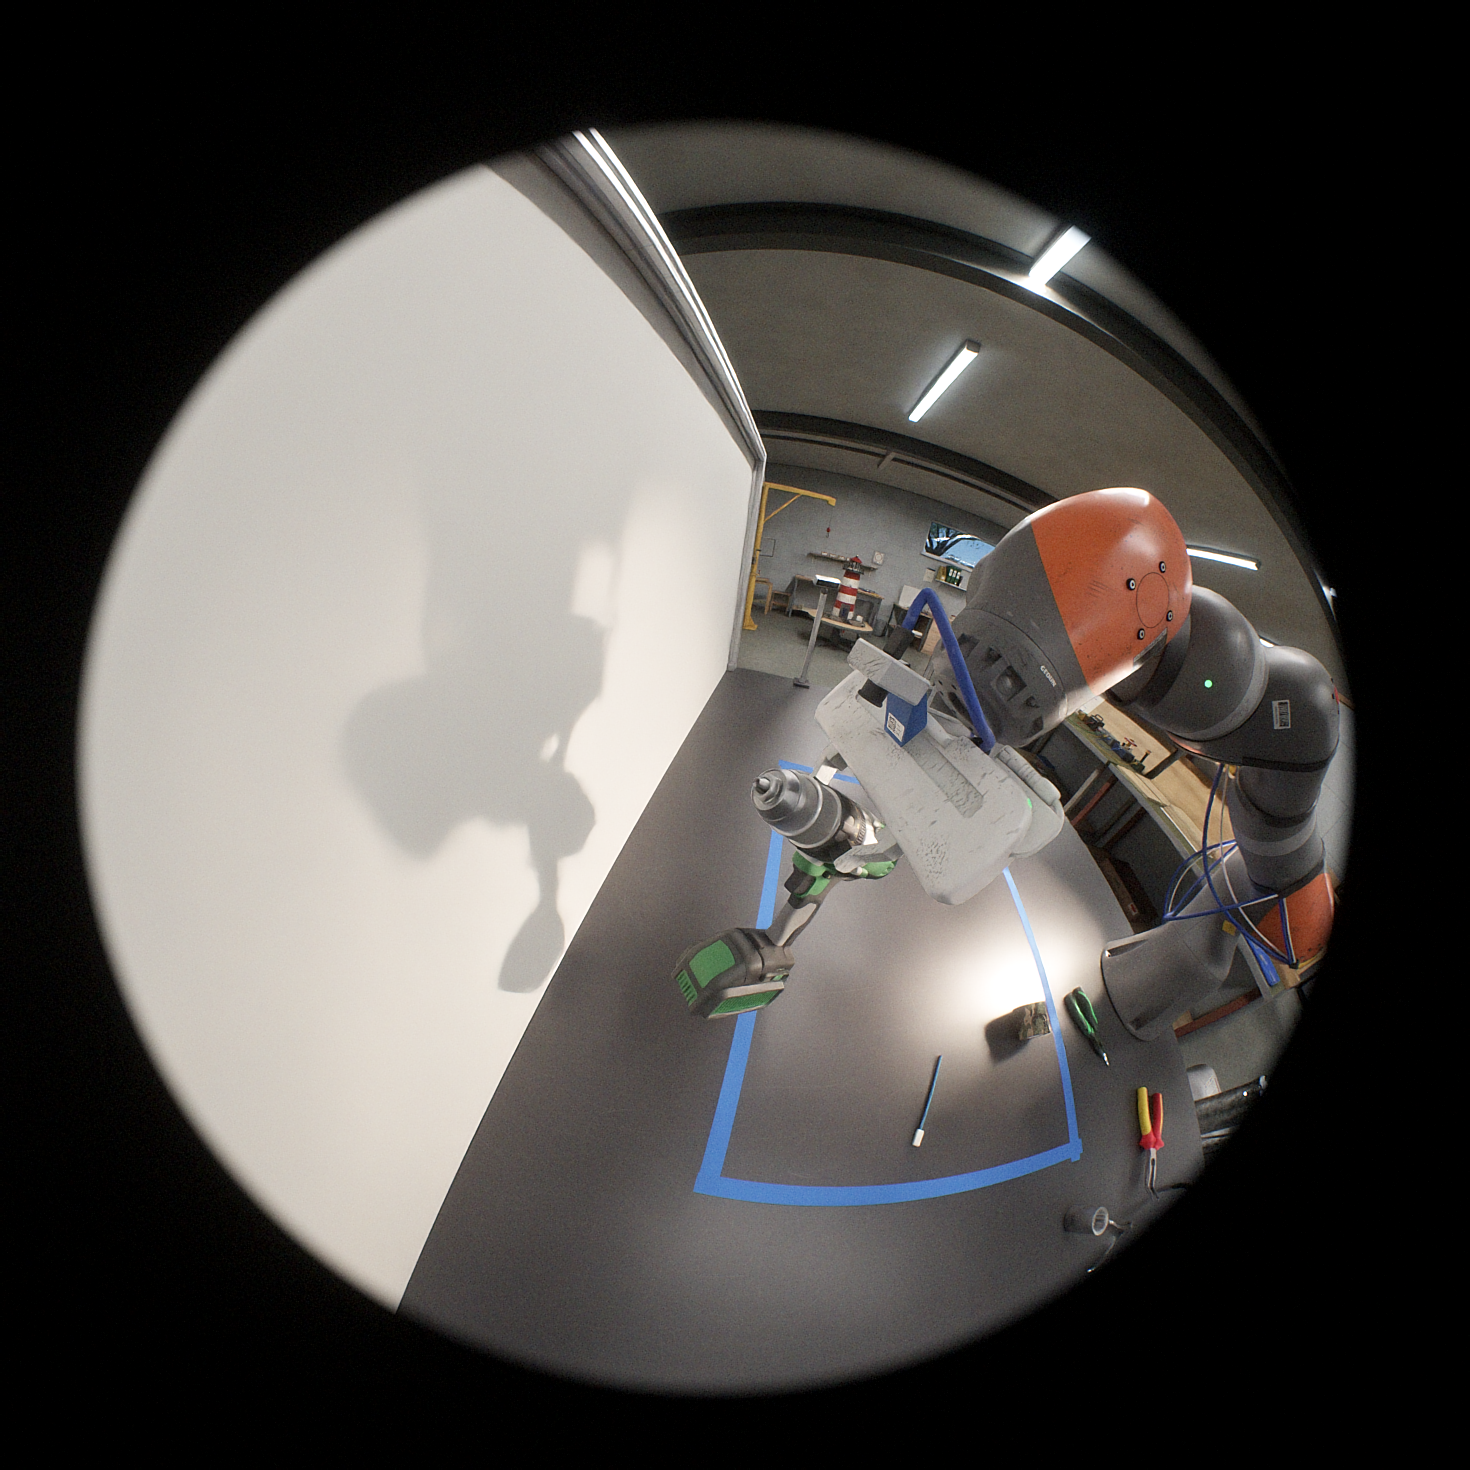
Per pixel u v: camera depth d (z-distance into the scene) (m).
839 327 1.028
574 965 0.355
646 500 0.301
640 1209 0.142
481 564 0.147
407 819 0.138
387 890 0.124
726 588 0.837
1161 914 0.810
